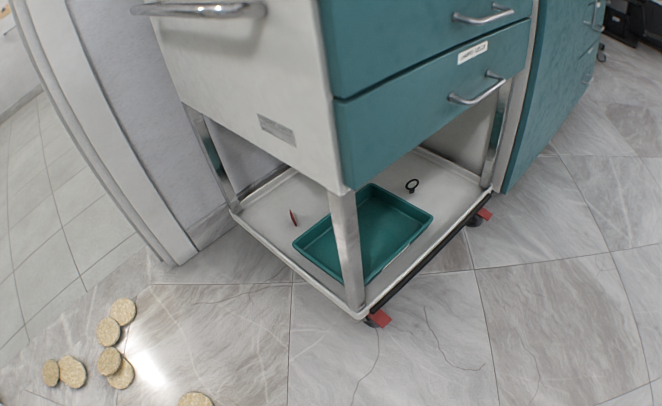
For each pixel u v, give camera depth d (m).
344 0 0.245
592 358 0.681
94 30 0.492
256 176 1.050
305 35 0.279
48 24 0.398
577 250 0.895
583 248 0.896
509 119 0.755
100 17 0.483
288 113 0.389
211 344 0.831
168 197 0.864
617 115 1.327
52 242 1.122
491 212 1.020
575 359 0.692
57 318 0.893
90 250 1.074
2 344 0.813
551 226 0.962
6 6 1.625
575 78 0.970
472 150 0.909
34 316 0.898
